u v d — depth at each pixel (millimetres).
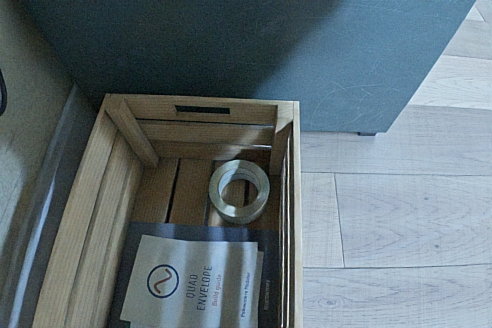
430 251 526
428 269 512
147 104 446
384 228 549
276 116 424
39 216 481
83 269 383
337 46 418
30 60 459
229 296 456
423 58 427
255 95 520
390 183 593
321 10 367
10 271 415
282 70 465
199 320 439
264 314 460
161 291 459
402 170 607
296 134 403
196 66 462
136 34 407
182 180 585
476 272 505
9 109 420
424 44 403
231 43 420
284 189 490
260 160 587
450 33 382
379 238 540
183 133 514
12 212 431
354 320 475
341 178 599
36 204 477
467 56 776
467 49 791
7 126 418
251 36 408
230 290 460
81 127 608
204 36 410
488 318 465
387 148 632
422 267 514
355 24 383
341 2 355
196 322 438
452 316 471
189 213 552
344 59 439
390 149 631
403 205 570
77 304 366
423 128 658
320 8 364
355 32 394
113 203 467
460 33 824
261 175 536
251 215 510
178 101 435
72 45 422
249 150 554
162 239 499
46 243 496
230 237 519
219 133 507
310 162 617
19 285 425
